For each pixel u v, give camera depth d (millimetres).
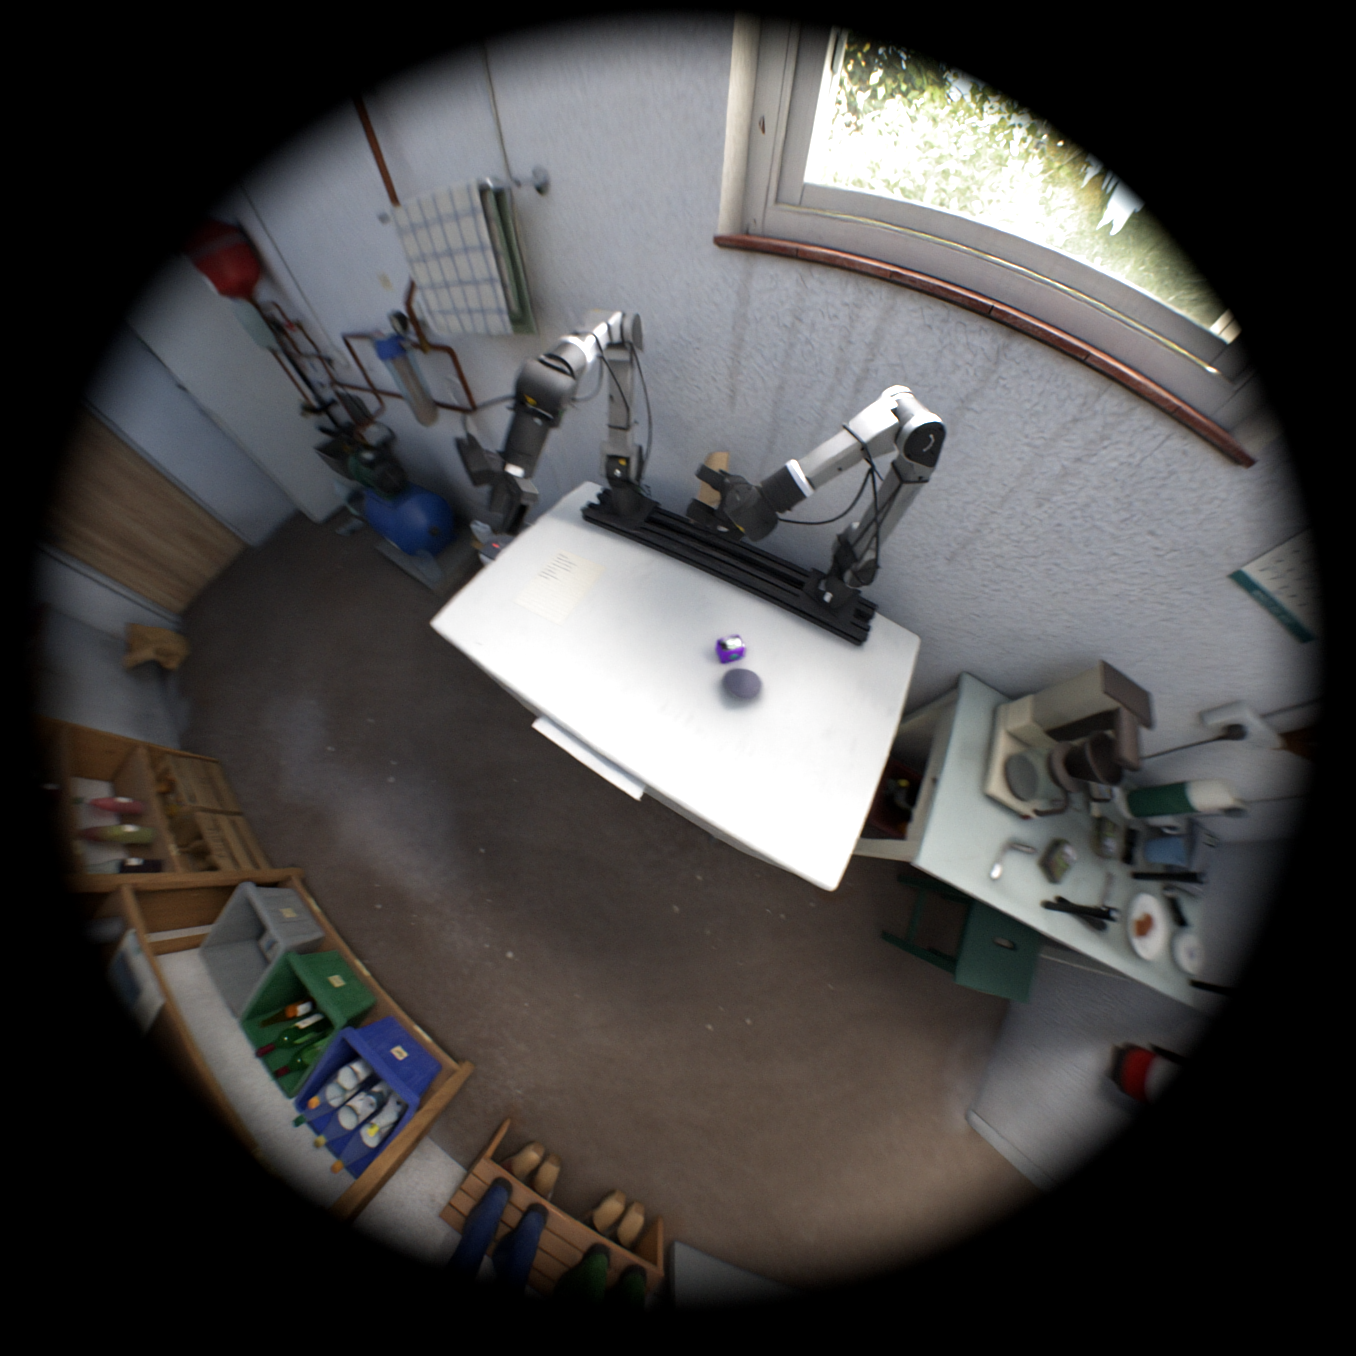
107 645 1253
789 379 556
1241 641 328
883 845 816
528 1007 1002
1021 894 578
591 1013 1006
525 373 364
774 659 714
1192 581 346
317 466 1906
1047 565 518
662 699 672
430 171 424
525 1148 738
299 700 1512
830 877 528
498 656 707
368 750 1417
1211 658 382
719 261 436
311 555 2012
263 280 927
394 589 1849
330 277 786
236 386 1234
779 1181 707
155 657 1412
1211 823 563
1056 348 294
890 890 1201
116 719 1044
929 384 434
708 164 318
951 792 693
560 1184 694
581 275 549
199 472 1516
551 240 502
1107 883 558
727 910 1189
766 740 638
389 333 763
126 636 1425
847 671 704
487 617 751
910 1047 913
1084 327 285
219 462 1604
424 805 1324
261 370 1302
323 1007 713
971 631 746
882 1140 752
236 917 832
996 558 580
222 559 1947
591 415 876
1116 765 468
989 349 347
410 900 1144
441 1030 929
